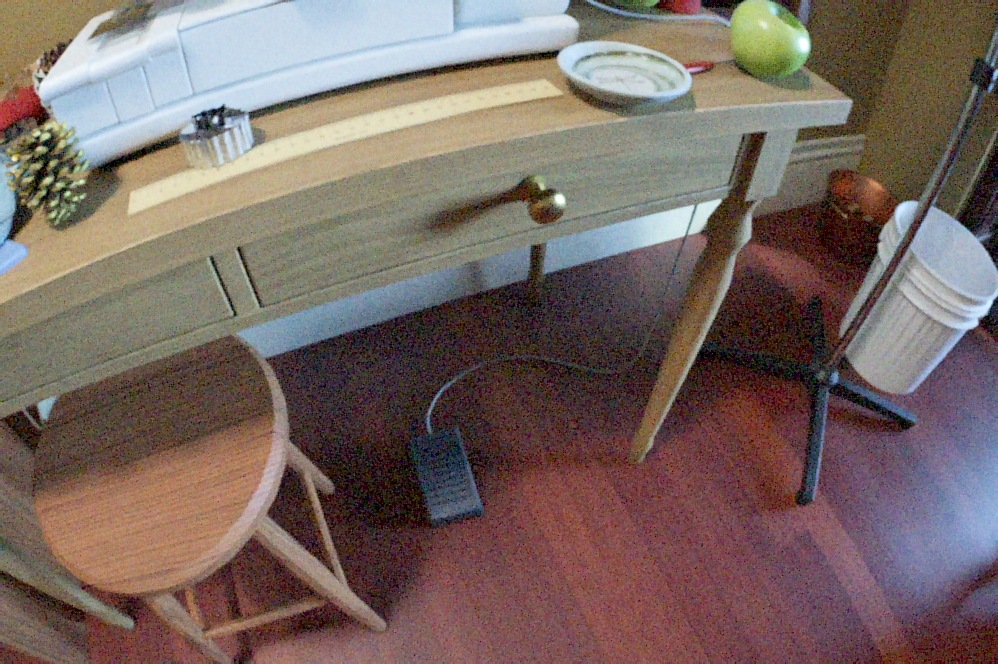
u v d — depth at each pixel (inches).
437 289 47.90
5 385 12.96
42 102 14.07
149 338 14.66
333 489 37.82
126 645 29.35
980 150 40.87
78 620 29.03
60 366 13.67
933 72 42.84
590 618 32.80
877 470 38.63
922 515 35.65
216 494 17.97
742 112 15.28
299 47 13.02
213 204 11.62
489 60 16.25
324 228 14.74
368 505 37.63
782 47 14.71
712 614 32.54
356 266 16.20
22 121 14.10
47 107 14.16
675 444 40.82
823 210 54.57
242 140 12.63
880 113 52.64
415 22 13.80
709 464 39.69
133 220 11.41
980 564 32.00
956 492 36.58
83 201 12.11
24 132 14.01
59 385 14.11
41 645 23.21
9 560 19.31
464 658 31.16
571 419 42.22
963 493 36.43
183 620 22.71
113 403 20.19
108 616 27.61
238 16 11.60
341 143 12.97
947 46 39.45
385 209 15.12
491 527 36.84
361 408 42.59
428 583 34.27
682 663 30.56
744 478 38.86
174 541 16.70
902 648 28.99
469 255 17.71
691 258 53.71
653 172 18.05
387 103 14.35
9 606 21.77
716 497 37.98
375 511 37.37
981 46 35.22
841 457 39.60
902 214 40.04
